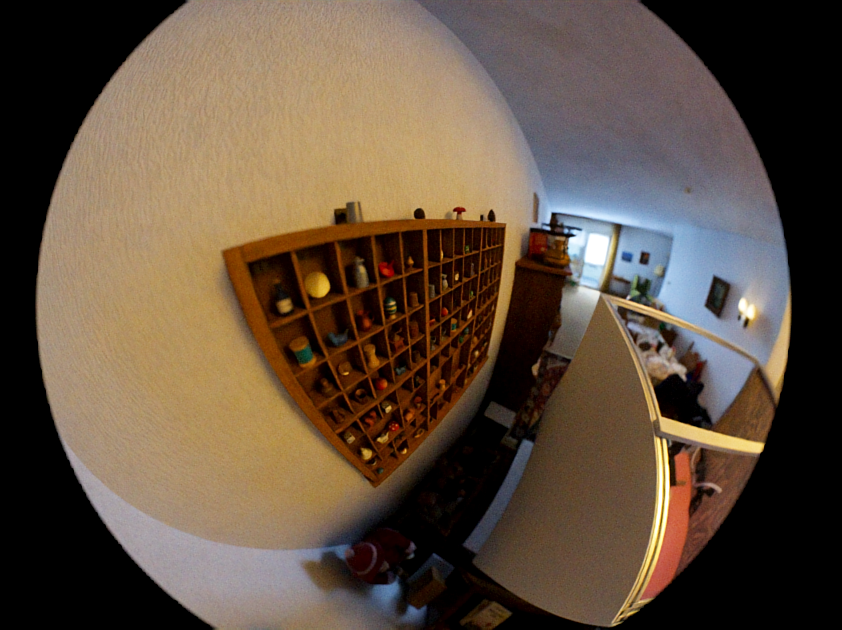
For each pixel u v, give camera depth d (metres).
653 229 2.026
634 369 0.224
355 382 0.226
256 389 0.156
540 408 1.614
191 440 0.081
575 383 0.612
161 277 0.063
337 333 0.223
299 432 0.210
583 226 4.232
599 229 3.852
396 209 0.249
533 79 0.269
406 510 0.906
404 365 0.317
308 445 0.226
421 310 0.307
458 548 0.577
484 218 0.492
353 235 0.166
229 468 0.117
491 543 0.314
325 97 0.114
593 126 0.381
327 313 0.205
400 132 0.204
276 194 0.130
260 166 0.107
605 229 3.694
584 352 0.638
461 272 0.378
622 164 0.558
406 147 0.222
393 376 0.286
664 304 1.397
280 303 0.137
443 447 1.007
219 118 0.052
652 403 0.135
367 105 0.152
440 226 0.267
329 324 0.211
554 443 0.511
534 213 1.258
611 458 0.162
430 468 0.991
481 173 0.416
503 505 0.734
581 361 0.640
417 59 0.152
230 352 0.129
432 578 0.251
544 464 0.476
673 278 1.170
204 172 0.069
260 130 0.089
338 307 0.215
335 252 0.165
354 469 0.339
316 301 0.174
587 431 0.322
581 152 0.693
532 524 0.237
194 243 0.084
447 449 1.160
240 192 0.103
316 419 0.182
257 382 0.157
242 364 0.141
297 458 0.211
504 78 0.313
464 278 0.414
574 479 0.237
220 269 0.110
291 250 0.127
